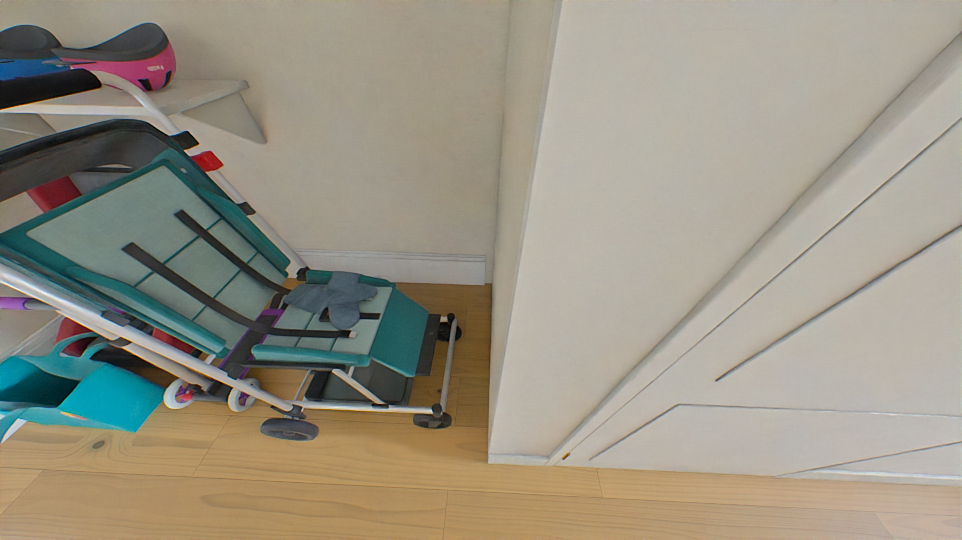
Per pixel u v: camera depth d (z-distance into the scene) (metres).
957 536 0.830
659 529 0.832
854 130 0.162
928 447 0.606
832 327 0.286
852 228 0.202
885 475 0.839
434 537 0.813
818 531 0.834
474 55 0.808
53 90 0.482
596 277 0.262
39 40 0.763
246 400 1.081
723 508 0.869
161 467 0.924
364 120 0.949
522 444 0.763
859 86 0.146
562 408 0.535
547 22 0.163
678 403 0.470
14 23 0.795
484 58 0.812
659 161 0.179
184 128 0.993
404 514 0.848
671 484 0.910
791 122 0.160
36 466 0.921
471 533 0.820
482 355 1.232
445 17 0.750
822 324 0.282
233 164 1.086
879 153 0.161
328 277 0.916
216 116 0.827
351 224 1.281
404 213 1.224
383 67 0.838
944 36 0.131
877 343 0.304
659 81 0.148
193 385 0.959
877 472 0.844
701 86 0.149
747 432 0.562
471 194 1.142
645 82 0.149
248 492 0.881
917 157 0.164
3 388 0.916
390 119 0.944
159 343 0.582
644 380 0.403
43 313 1.057
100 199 0.543
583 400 0.499
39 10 0.773
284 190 1.163
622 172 0.186
